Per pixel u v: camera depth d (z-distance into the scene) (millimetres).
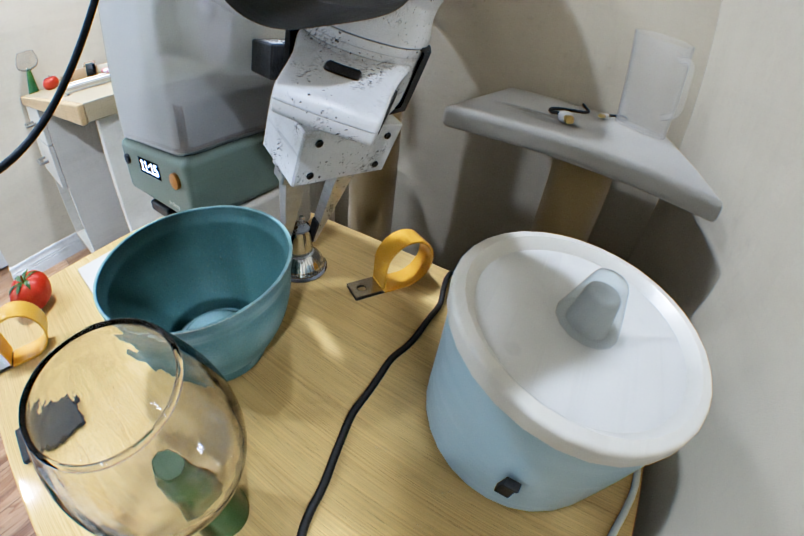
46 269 1278
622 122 399
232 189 356
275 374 292
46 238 1245
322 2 111
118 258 263
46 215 1211
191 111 284
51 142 841
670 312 183
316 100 169
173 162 310
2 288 1163
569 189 408
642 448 111
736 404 141
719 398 164
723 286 213
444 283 373
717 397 167
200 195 325
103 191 1058
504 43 549
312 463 229
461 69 632
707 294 240
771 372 116
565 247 247
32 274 326
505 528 183
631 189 522
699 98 355
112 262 255
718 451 138
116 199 1112
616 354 165
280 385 283
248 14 116
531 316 193
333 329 336
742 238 197
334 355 310
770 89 159
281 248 289
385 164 602
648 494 193
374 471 224
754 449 105
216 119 309
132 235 276
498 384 148
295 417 260
